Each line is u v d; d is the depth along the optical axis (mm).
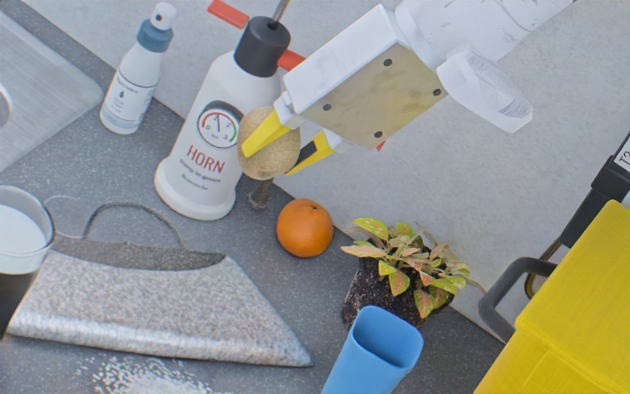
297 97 1028
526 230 1549
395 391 1474
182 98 1623
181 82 1616
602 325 1257
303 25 1543
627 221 1395
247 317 1413
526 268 1383
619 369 1223
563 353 1210
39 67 1573
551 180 1519
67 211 1437
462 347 1573
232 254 1510
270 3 1545
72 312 1303
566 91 1479
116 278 1370
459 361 1554
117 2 1605
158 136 1591
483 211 1557
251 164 1069
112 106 1544
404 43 1014
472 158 1538
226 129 1454
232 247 1518
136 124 1563
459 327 1595
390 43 1007
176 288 1398
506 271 1361
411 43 1019
